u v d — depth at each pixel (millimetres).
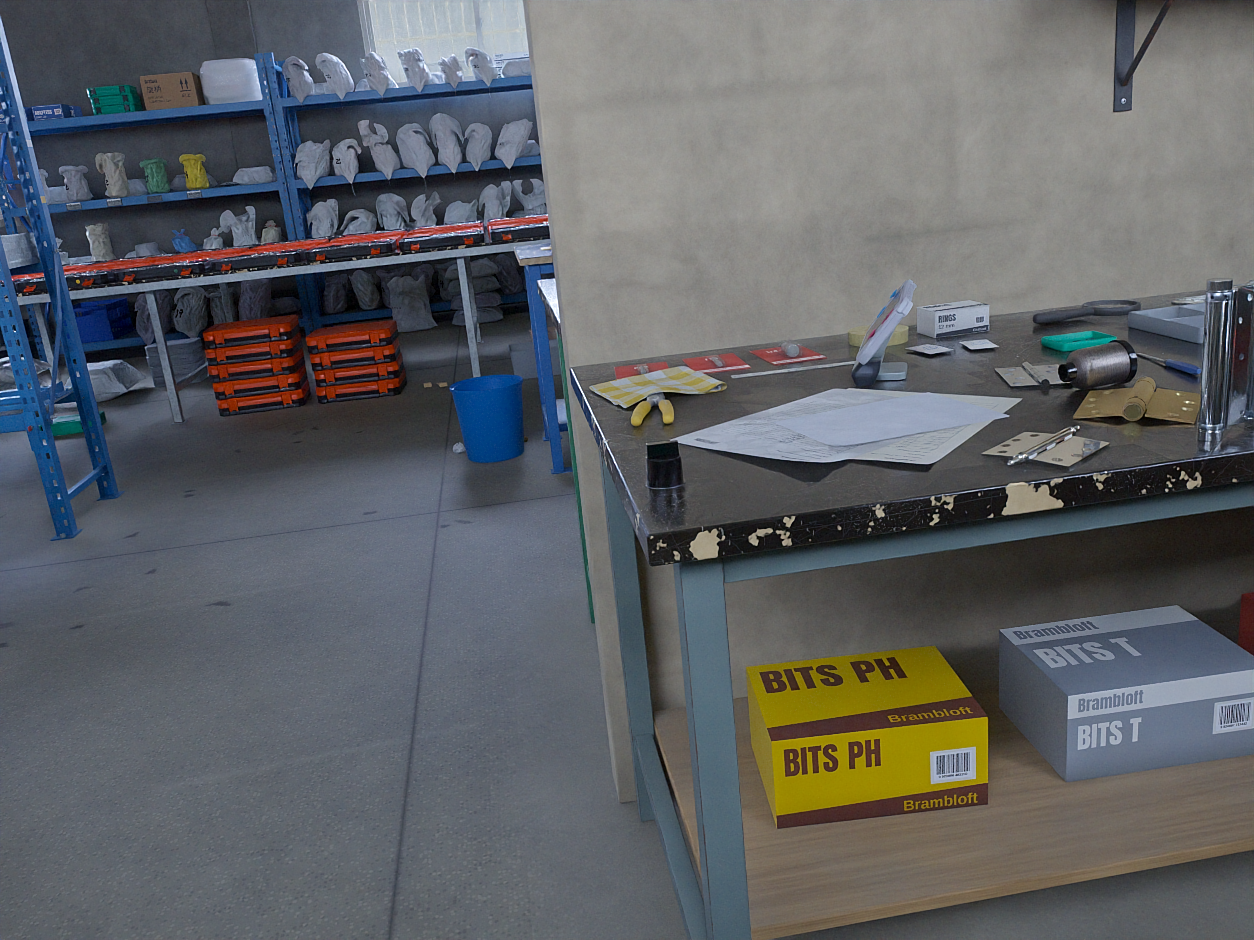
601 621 1775
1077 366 1188
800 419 1195
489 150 7824
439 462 4215
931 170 1646
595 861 1729
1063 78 1636
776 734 1440
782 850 1420
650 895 1636
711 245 1629
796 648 1840
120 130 8067
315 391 5933
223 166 8237
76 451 5049
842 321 1692
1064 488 930
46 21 7800
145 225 8274
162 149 8144
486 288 7818
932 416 1153
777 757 1432
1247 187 1726
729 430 1183
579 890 1664
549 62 1525
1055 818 1429
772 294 1664
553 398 3832
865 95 1600
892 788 1456
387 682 2416
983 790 1464
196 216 8308
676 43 1542
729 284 1650
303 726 2257
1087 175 1683
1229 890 1527
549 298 2096
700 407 1304
